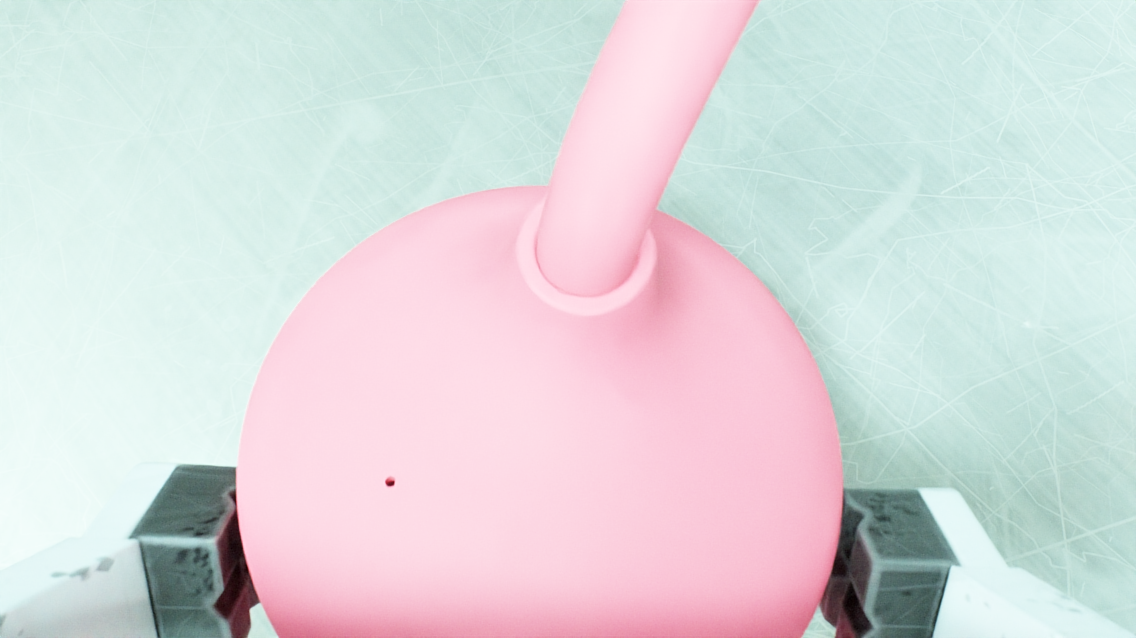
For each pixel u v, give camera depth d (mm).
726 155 217
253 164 210
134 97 214
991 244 213
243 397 192
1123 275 212
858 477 192
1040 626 91
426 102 218
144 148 210
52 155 208
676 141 77
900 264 210
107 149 209
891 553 102
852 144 220
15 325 194
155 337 195
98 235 202
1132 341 206
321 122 215
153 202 206
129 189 206
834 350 202
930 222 214
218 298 199
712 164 216
